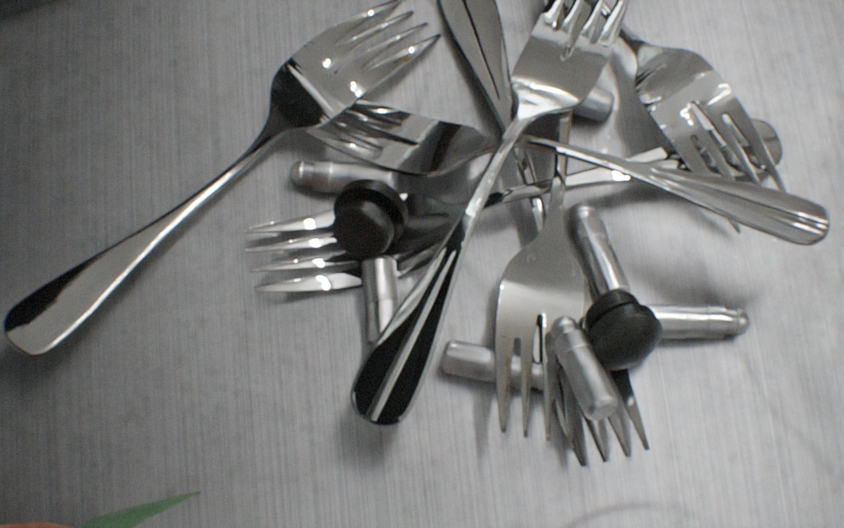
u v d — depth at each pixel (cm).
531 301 44.0
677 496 42.9
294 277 45.9
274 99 46.6
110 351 45.2
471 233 42.7
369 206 43.7
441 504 43.1
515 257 44.2
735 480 43.0
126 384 44.8
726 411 43.8
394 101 48.0
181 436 44.1
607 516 42.8
